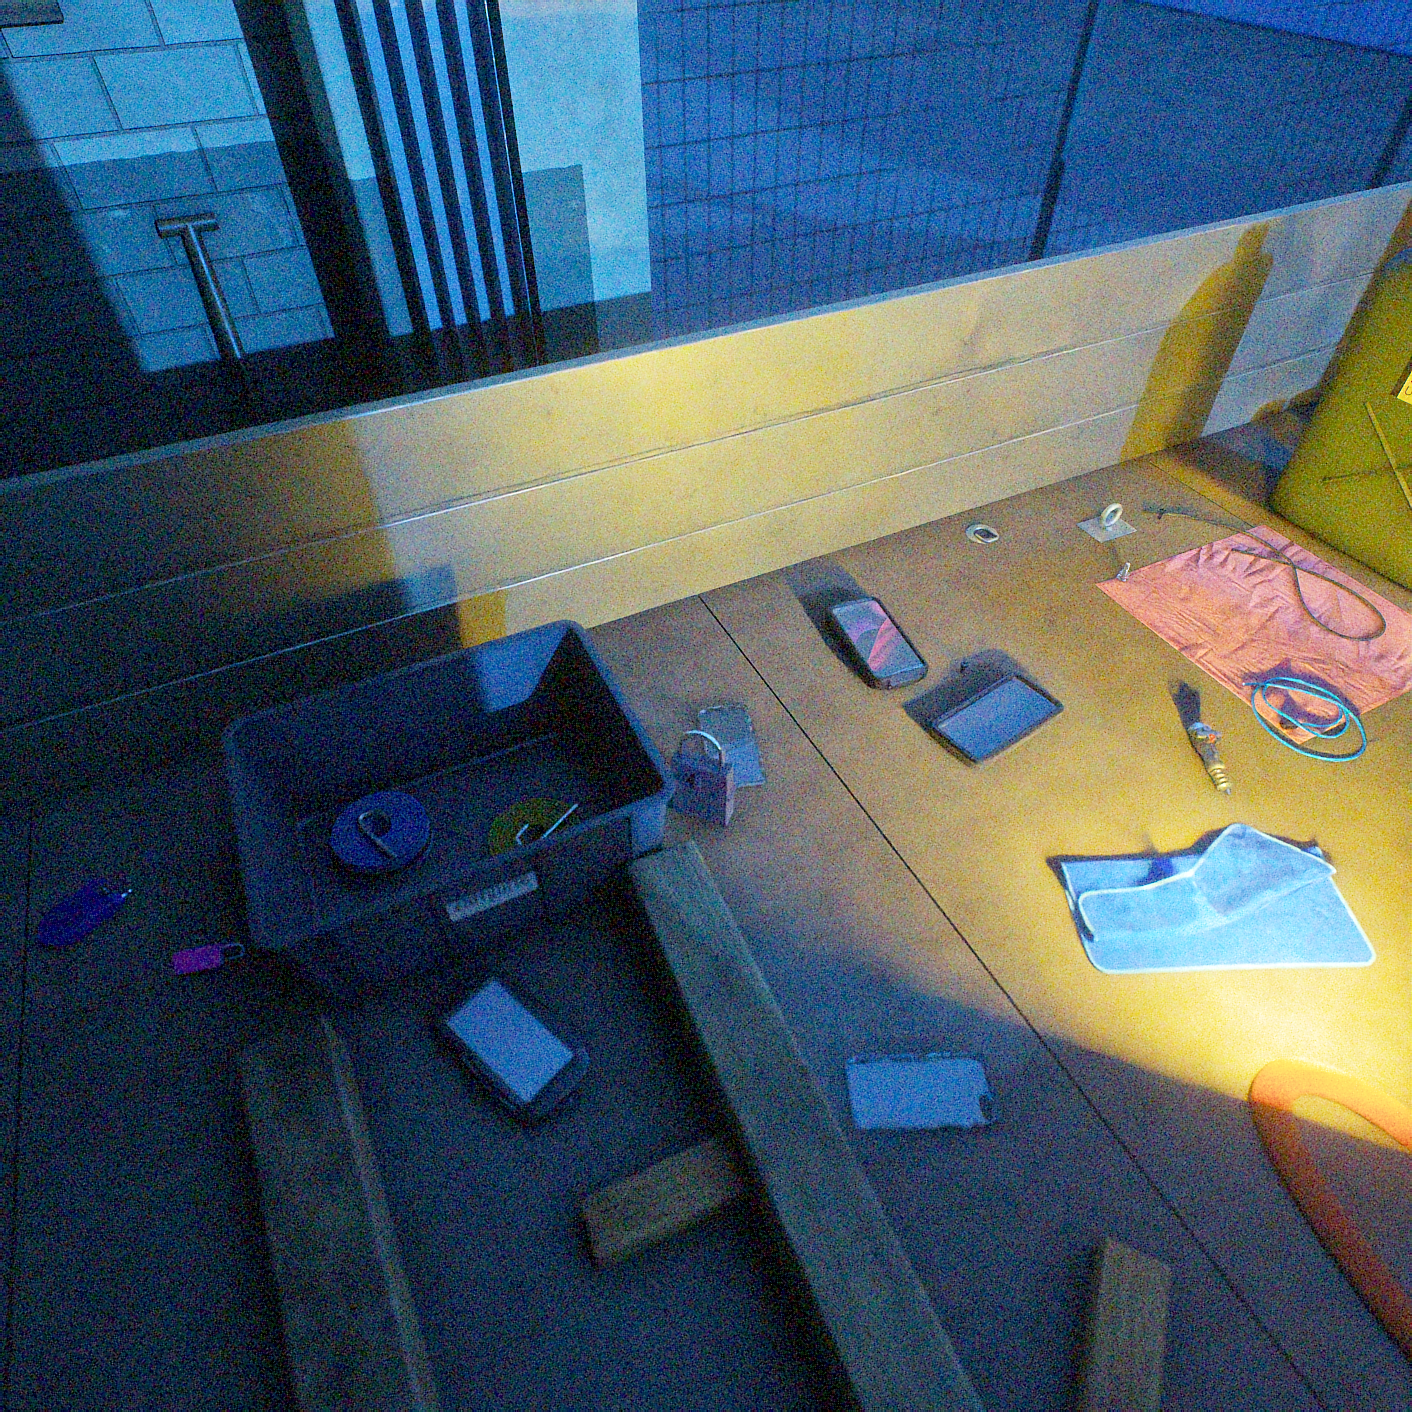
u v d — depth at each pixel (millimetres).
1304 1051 901
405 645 1230
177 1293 760
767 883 1041
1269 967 963
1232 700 1245
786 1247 731
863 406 1320
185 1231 792
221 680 1139
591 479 1192
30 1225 796
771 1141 767
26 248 1793
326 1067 813
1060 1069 889
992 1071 888
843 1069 890
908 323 1259
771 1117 781
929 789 1137
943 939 990
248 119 1818
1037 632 1347
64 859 1068
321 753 1057
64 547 955
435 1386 711
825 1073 887
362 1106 862
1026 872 1050
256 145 1851
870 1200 735
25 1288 763
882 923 1004
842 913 1013
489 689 1111
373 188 1689
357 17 1469
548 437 1125
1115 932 984
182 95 1750
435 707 1091
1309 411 1816
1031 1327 741
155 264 1904
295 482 1020
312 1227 723
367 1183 750
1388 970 962
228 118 1803
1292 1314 746
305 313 2090
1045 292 1335
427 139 1659
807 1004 938
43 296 1854
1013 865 1057
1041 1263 773
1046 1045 907
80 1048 908
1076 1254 777
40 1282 766
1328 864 1037
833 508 1427
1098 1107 863
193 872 1055
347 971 875
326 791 1093
